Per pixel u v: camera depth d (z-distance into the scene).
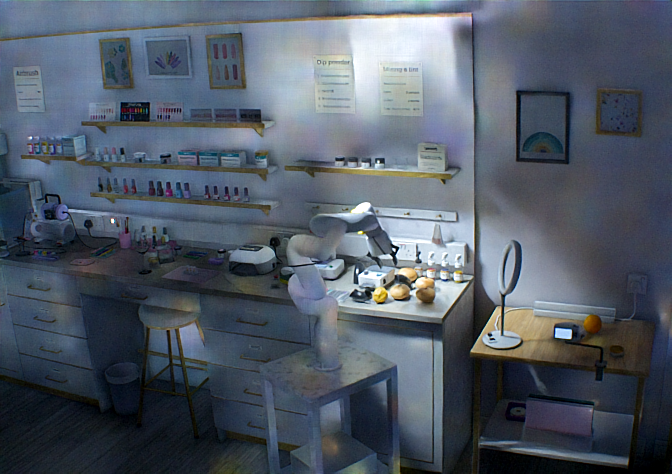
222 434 4.078
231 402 3.936
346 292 3.604
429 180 3.703
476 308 3.815
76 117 4.477
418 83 3.586
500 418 3.676
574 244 3.523
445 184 3.676
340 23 3.658
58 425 4.269
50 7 4.363
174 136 4.227
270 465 3.407
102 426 4.256
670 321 3.431
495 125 3.520
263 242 4.124
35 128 4.639
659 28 3.102
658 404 3.561
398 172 3.590
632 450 3.142
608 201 3.403
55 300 4.264
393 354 3.466
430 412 3.474
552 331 3.370
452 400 3.582
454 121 3.571
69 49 4.361
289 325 3.650
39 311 4.349
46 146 4.510
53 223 4.490
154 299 3.949
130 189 4.458
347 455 3.348
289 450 3.971
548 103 3.385
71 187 4.647
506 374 3.848
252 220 4.173
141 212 4.472
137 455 3.966
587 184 3.421
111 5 4.183
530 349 3.279
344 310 3.473
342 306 3.471
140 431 4.199
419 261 3.709
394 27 3.557
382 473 3.371
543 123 3.420
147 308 4.091
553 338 3.158
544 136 3.435
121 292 4.031
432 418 3.479
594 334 3.371
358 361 3.274
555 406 3.358
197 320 4.241
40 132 4.631
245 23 3.859
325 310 3.120
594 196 3.423
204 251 4.294
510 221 3.619
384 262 3.924
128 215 4.482
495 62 3.437
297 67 3.813
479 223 3.685
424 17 3.486
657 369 3.517
